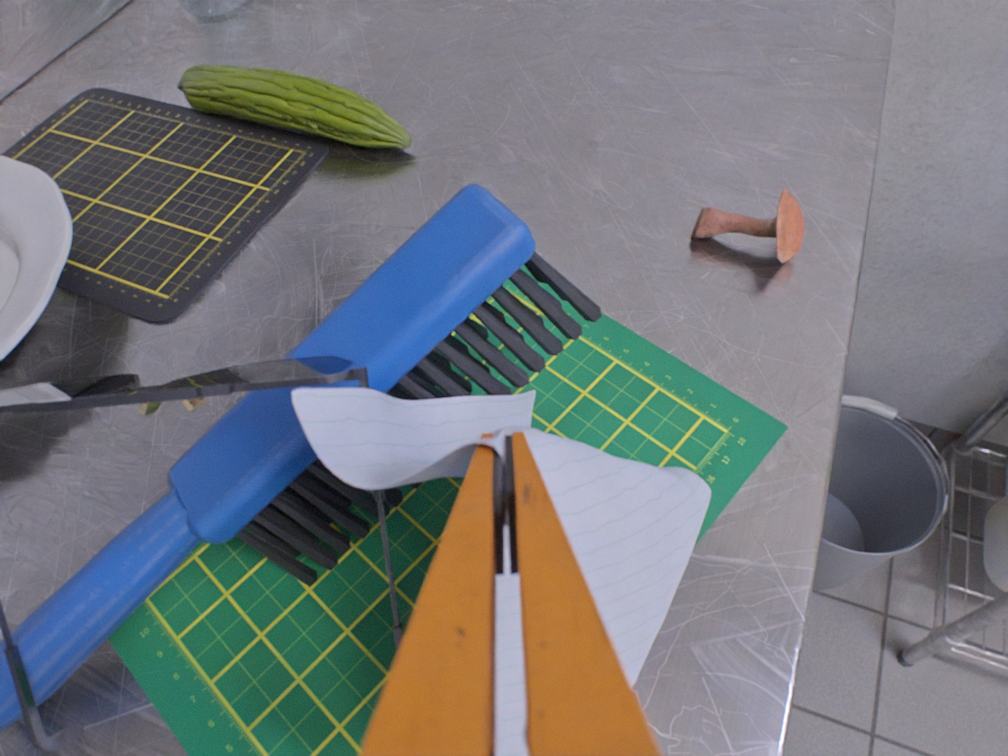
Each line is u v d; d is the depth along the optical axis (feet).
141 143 1.550
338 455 0.583
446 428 0.821
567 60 1.622
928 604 3.688
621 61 1.603
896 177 2.701
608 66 1.594
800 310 1.139
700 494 0.856
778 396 1.047
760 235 1.192
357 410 0.634
